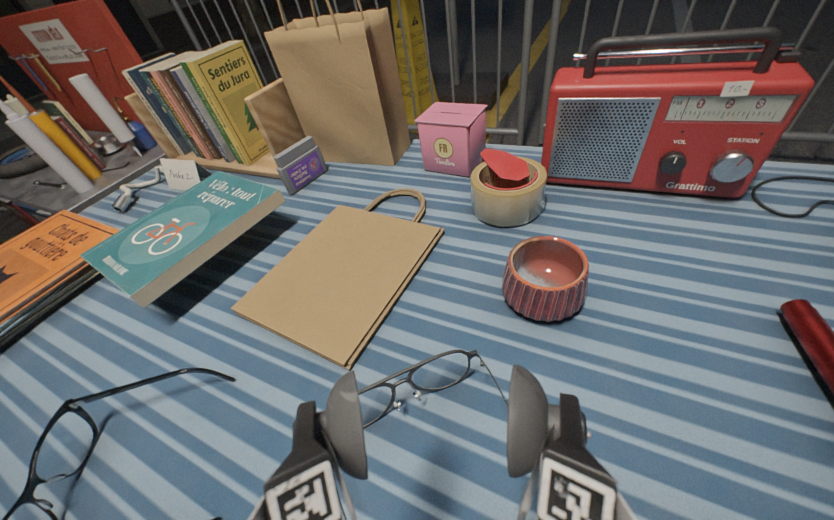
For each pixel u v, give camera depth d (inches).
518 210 16.71
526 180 18.58
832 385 9.81
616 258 15.07
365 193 22.15
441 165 21.86
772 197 16.16
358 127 22.77
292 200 23.00
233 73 24.00
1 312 16.81
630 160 16.71
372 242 17.82
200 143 27.64
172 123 29.01
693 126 14.77
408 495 10.06
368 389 10.52
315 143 25.33
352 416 4.59
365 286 15.67
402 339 13.90
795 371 10.75
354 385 4.90
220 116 24.02
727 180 15.25
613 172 17.43
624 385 11.27
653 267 14.41
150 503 11.04
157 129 28.74
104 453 12.48
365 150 23.94
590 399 11.13
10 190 45.73
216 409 13.02
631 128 15.70
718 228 15.35
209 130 25.89
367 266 16.59
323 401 12.56
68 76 50.30
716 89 13.61
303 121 24.10
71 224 22.22
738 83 13.20
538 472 4.08
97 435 12.89
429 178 22.18
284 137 23.99
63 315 18.38
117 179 42.53
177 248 16.48
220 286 17.99
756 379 10.77
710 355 11.50
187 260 16.03
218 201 19.13
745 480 9.09
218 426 12.52
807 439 9.50
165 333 16.25
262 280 17.10
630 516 3.18
